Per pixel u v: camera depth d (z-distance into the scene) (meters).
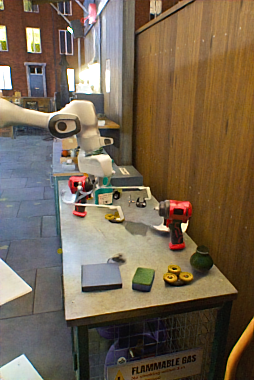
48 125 1.063
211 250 1.406
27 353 1.878
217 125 1.295
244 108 1.101
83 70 4.243
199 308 1.047
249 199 1.103
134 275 1.063
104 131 2.608
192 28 1.462
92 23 3.623
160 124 1.987
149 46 2.135
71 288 1.039
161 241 1.374
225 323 1.099
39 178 5.364
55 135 1.071
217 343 1.128
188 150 1.600
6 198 4.388
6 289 1.244
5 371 1.741
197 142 1.491
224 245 1.290
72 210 1.685
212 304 1.057
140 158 2.522
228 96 1.194
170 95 1.799
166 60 1.829
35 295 2.396
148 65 2.180
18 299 2.346
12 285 1.270
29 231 3.429
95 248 1.299
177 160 1.744
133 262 1.203
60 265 2.805
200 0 1.380
